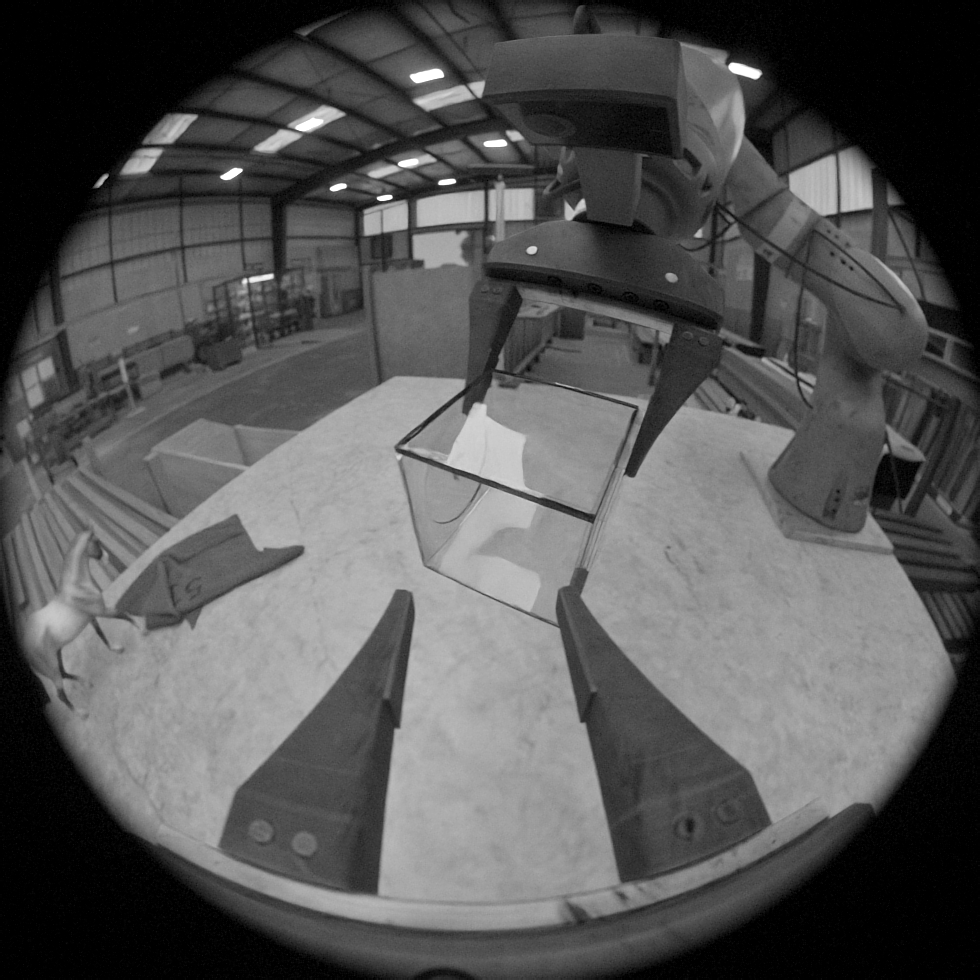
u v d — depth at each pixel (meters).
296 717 0.254
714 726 0.242
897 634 0.258
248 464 1.820
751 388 2.723
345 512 0.519
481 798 0.210
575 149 0.105
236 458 1.751
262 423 3.239
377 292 2.681
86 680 0.194
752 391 2.699
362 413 0.867
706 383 3.276
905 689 0.191
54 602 0.166
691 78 0.092
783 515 0.475
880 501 1.707
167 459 1.171
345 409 0.898
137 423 3.828
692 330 0.137
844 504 0.419
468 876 0.155
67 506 0.676
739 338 4.781
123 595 0.317
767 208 0.314
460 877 0.154
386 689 0.063
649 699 0.059
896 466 1.450
